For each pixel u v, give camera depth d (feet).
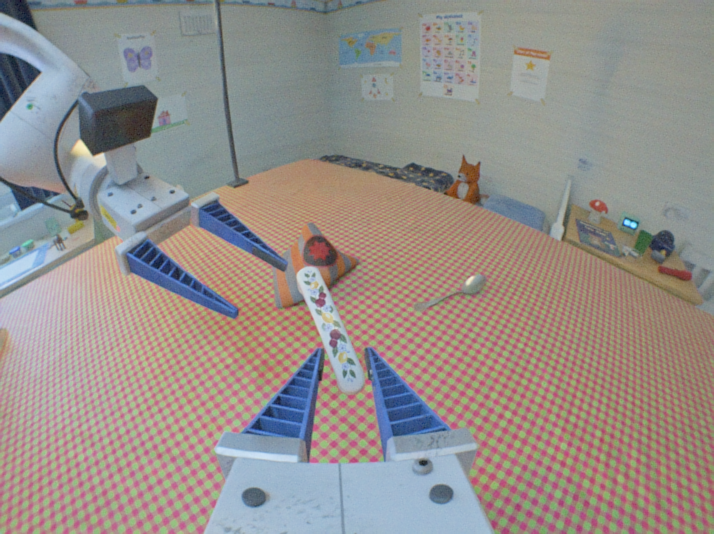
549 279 1.553
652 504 0.503
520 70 3.808
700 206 2.579
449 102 5.182
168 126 4.566
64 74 0.513
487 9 3.496
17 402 0.816
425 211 2.292
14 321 1.272
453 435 0.274
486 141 5.100
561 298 1.407
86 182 0.659
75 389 0.939
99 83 3.153
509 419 0.895
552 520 0.561
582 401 0.884
